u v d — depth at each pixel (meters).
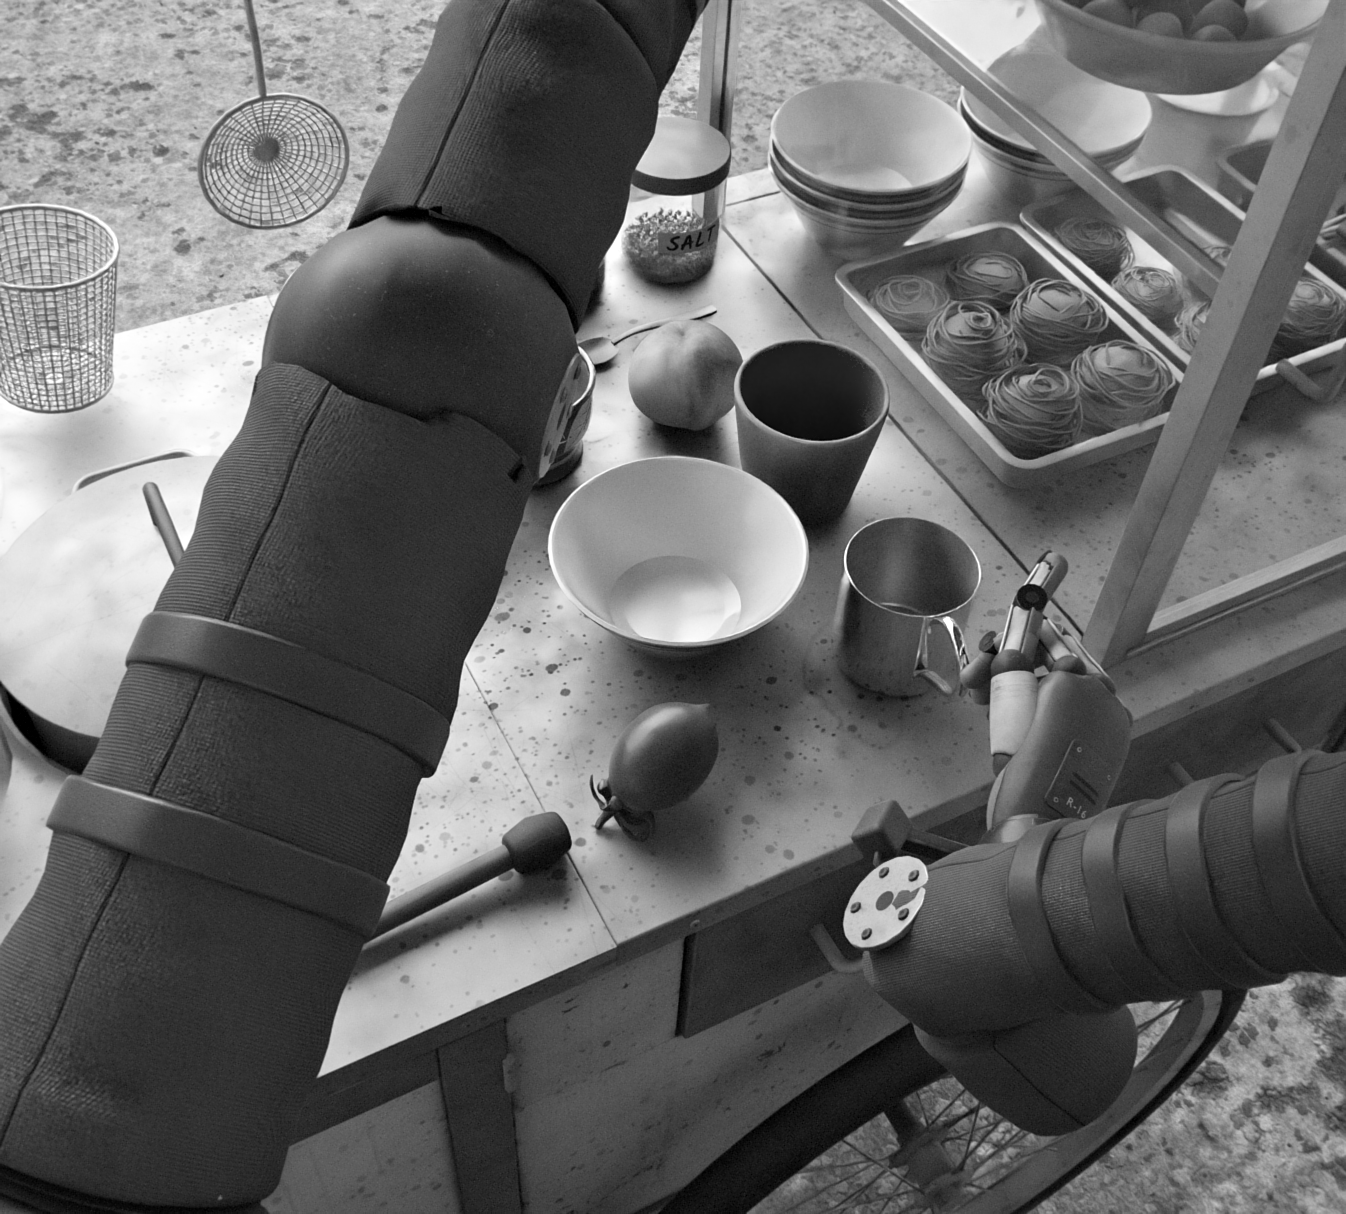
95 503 0.982
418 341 0.438
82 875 0.396
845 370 1.059
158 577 0.927
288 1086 0.407
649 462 1.005
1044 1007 0.595
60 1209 0.371
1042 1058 0.638
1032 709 0.771
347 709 0.415
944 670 0.963
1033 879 0.582
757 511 0.997
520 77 0.476
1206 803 0.547
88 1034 0.380
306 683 0.410
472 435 0.443
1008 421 1.097
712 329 1.095
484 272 0.452
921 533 0.970
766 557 0.989
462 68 0.482
